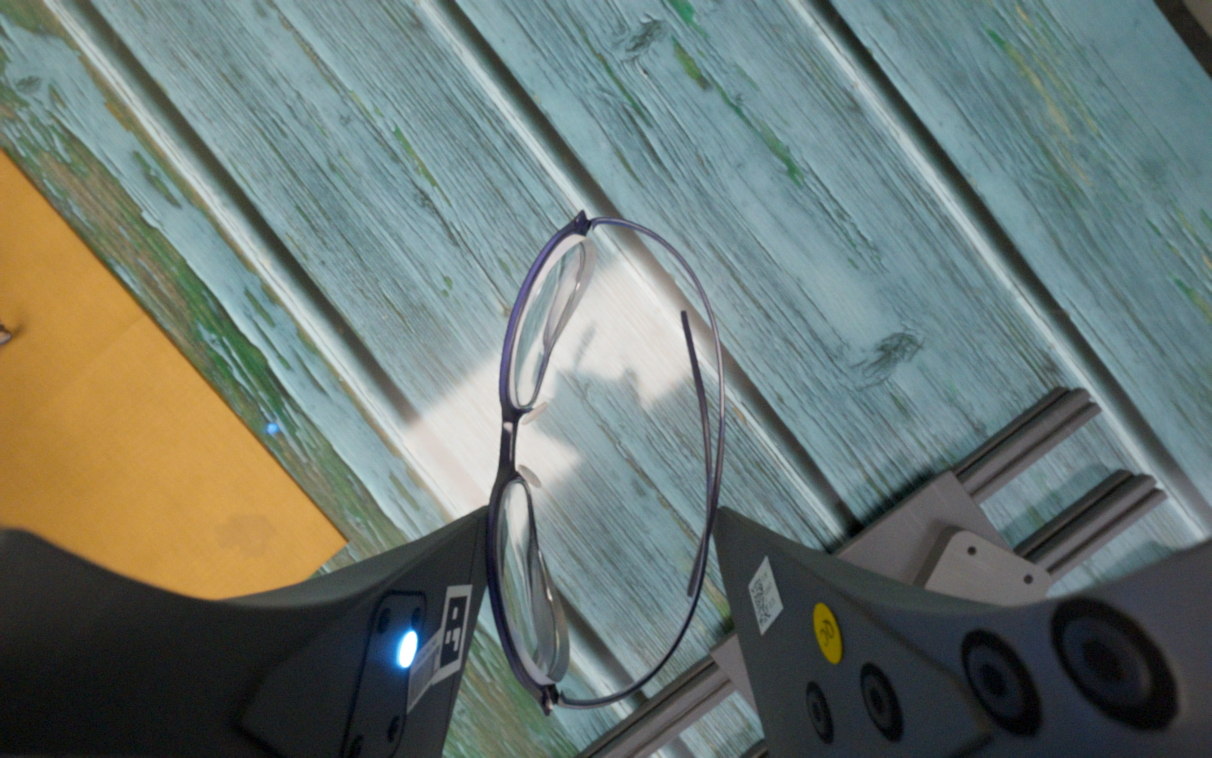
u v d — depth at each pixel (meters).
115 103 0.327
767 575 0.096
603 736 0.336
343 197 0.328
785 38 0.324
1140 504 0.313
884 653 0.059
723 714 0.338
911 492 0.333
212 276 0.330
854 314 0.329
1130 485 0.315
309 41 0.325
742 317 0.330
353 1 0.324
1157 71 0.324
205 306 0.331
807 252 0.328
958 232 0.327
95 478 0.331
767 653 0.098
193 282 0.330
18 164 0.328
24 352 0.328
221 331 0.331
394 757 0.079
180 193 0.329
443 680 0.100
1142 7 0.322
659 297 0.330
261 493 0.331
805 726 0.082
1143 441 0.331
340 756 0.063
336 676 0.062
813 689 0.078
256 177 0.328
